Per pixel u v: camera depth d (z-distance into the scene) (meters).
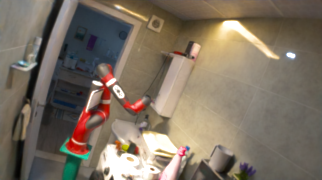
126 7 2.028
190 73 1.867
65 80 3.595
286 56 1.002
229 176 1.110
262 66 1.150
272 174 0.876
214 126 1.387
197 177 1.220
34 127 1.506
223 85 1.431
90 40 5.378
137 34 2.177
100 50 5.858
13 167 1.325
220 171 1.119
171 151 1.512
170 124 1.921
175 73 1.835
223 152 1.098
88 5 1.863
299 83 0.890
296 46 0.951
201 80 1.692
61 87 3.850
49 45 1.215
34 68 1.339
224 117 1.327
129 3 2.026
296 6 0.874
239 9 1.317
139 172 1.422
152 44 2.286
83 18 5.343
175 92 1.867
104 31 5.720
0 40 0.556
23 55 0.926
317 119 0.752
